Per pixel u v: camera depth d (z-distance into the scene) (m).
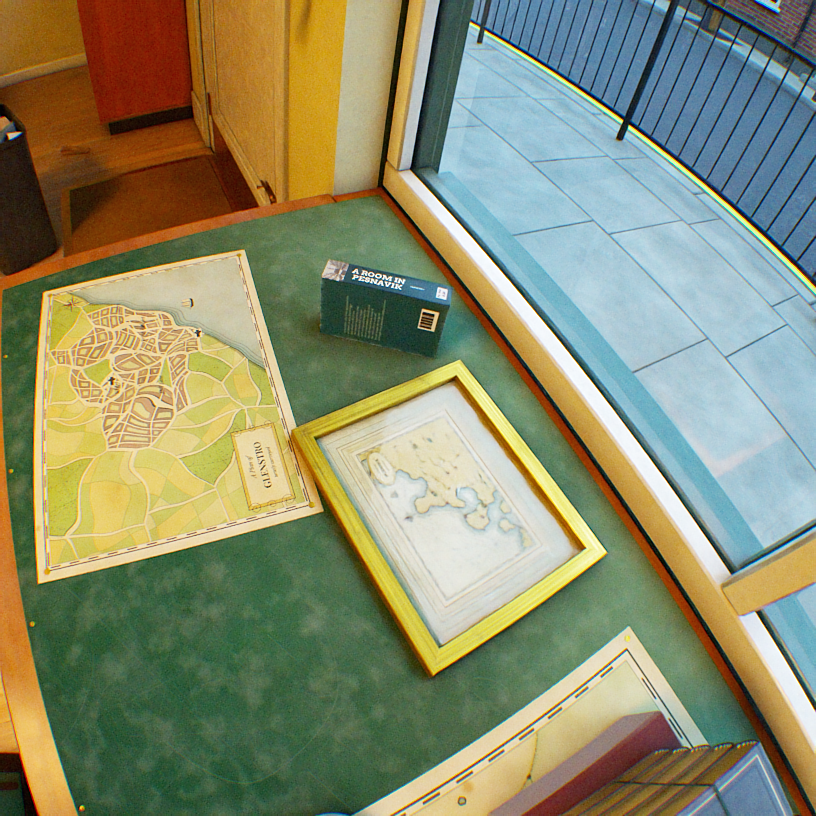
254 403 0.699
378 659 0.530
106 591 0.526
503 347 0.820
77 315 0.749
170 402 0.682
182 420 0.668
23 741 0.413
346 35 0.750
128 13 1.792
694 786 0.298
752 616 0.535
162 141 2.197
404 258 0.913
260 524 0.602
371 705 0.500
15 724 0.421
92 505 0.581
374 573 0.567
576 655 0.552
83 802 0.391
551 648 0.555
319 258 0.885
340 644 0.534
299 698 0.495
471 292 0.875
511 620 0.552
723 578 0.562
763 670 0.503
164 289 0.801
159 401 0.680
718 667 0.554
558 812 0.386
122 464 0.619
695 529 0.599
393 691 0.511
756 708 0.555
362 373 0.752
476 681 0.526
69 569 0.531
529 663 0.543
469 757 0.477
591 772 0.410
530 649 0.553
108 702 0.458
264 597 0.553
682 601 0.604
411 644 0.534
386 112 0.907
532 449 0.713
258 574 0.567
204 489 0.617
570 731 0.500
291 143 1.144
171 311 0.776
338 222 0.952
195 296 0.800
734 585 0.530
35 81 2.590
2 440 0.611
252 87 1.368
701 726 0.507
